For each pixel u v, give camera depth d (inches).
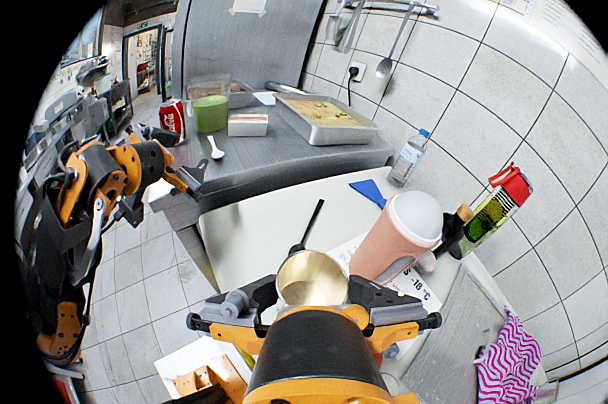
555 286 11.11
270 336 2.78
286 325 2.88
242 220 11.77
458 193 20.55
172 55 13.04
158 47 61.37
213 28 13.82
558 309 10.38
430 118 19.61
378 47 19.37
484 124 14.58
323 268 8.96
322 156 17.17
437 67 15.32
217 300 4.32
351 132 18.55
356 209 15.69
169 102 9.52
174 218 11.22
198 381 12.54
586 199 6.41
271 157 14.71
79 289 2.11
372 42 19.49
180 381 11.78
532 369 7.09
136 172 4.23
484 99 13.15
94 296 17.79
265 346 2.54
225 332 3.48
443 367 8.59
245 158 13.75
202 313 3.69
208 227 10.59
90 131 25.79
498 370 8.12
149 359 19.72
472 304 12.44
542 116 8.38
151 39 79.36
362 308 3.70
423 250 7.23
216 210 11.59
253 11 14.83
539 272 13.18
